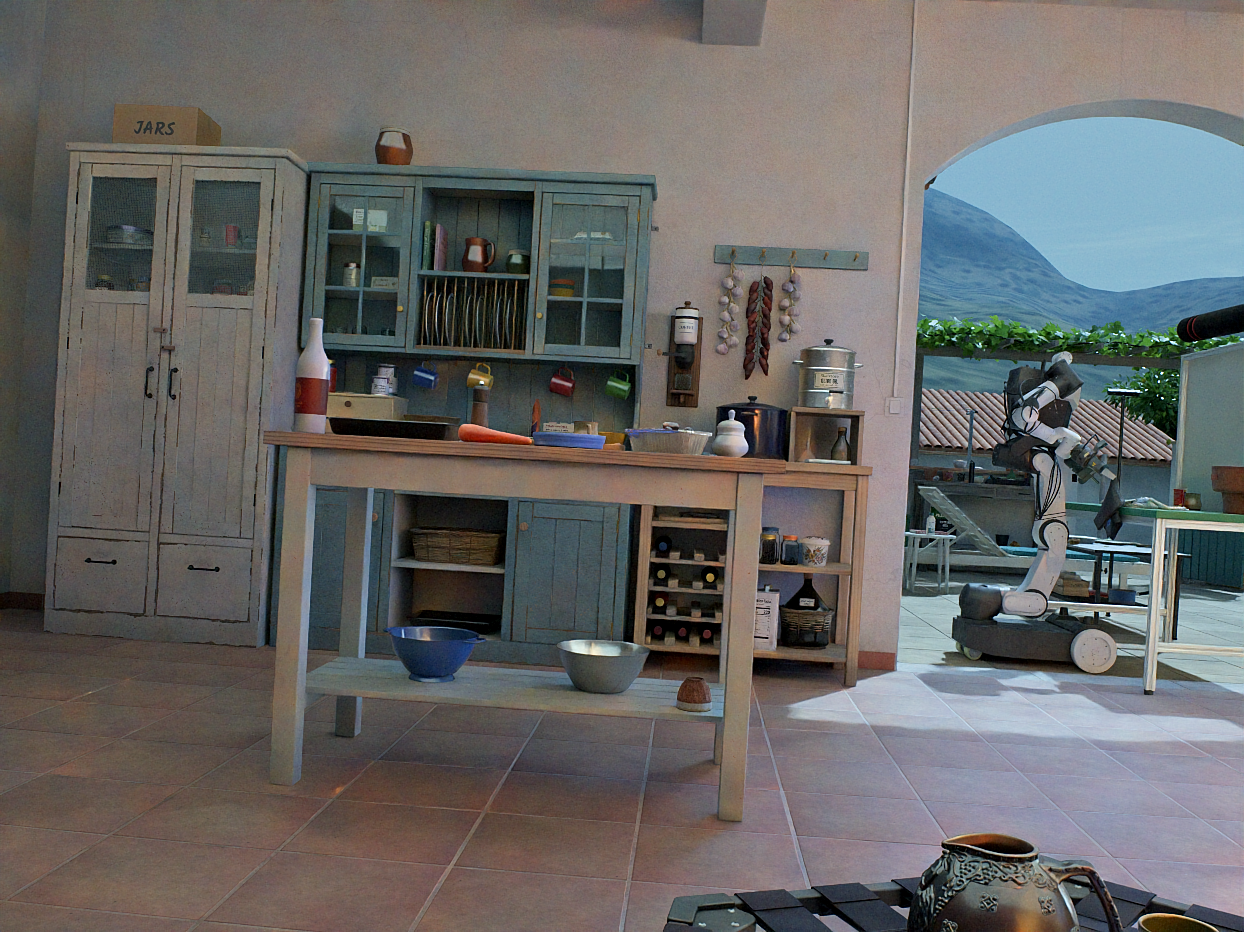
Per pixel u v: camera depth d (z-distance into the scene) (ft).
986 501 35.773
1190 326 5.699
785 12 15.990
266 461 14.726
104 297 14.875
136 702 11.278
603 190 15.221
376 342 15.420
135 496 14.862
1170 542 19.749
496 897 6.817
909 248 15.878
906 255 15.880
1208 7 15.467
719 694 9.693
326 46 16.418
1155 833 8.826
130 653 13.834
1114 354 35.120
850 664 14.517
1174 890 7.547
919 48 15.868
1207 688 15.803
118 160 14.864
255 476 14.737
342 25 16.403
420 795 8.786
